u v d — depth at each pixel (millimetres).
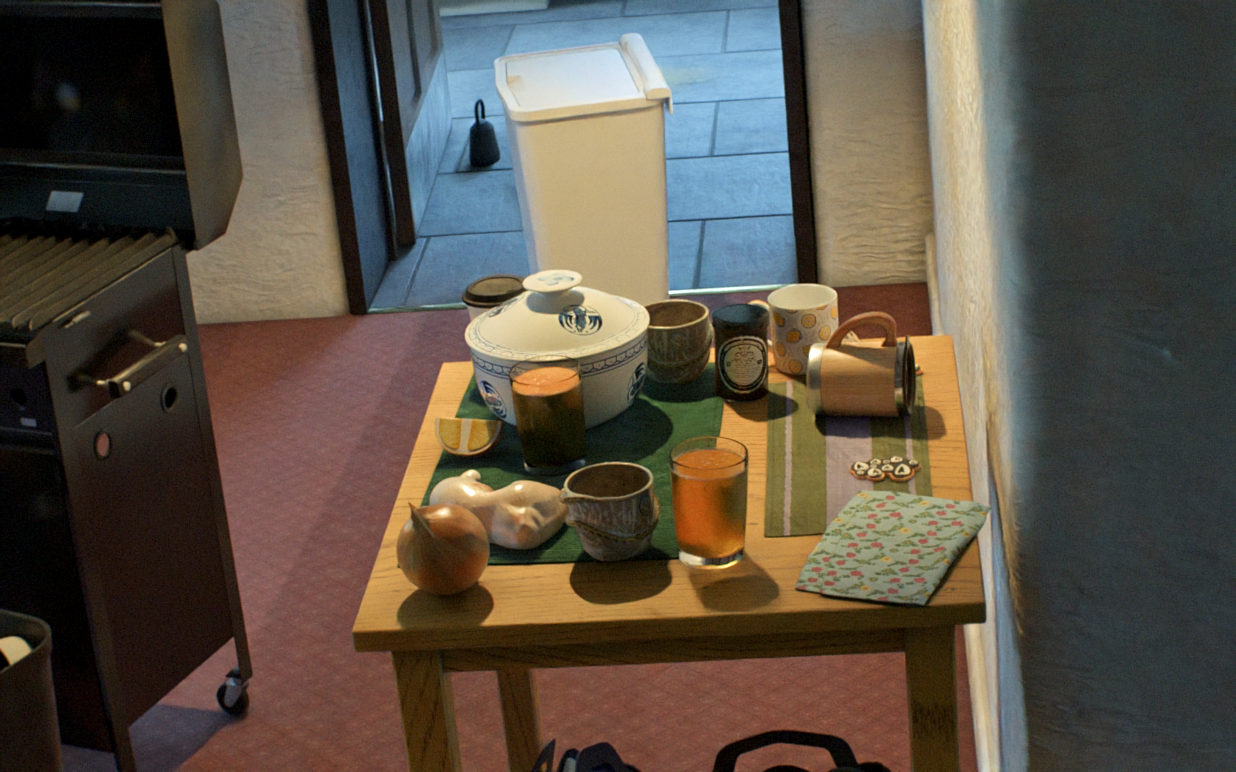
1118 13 2370
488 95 7015
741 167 6259
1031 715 2664
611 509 2650
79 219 3904
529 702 3338
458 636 2601
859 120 5329
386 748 3876
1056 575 2590
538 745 3364
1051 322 2490
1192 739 2653
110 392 3545
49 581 3605
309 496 4730
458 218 6094
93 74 3866
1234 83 2386
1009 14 2387
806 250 5439
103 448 5020
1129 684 2632
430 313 5536
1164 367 2498
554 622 2589
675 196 6101
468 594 2660
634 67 5059
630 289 5020
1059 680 2636
